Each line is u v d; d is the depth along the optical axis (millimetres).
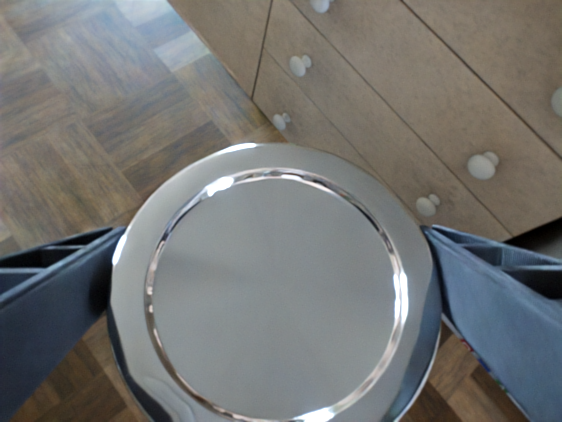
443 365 401
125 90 445
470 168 613
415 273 79
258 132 456
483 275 66
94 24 468
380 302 79
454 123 634
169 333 75
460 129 632
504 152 595
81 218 390
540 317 51
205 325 76
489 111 577
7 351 53
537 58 490
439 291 78
